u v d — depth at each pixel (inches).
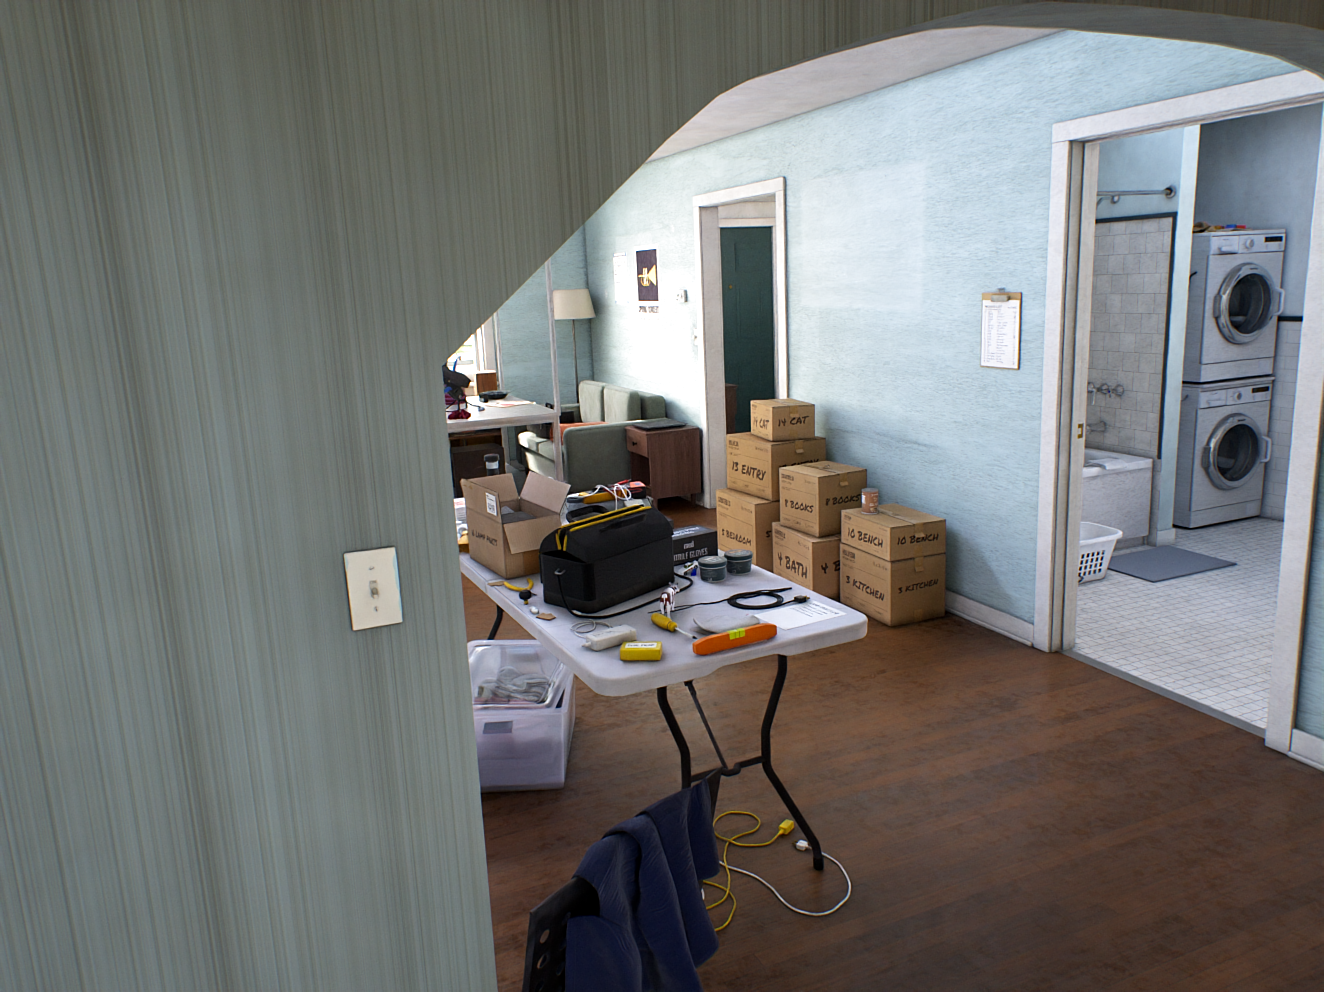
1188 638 168.53
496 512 118.01
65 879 52.00
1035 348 159.75
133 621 51.12
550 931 57.90
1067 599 163.68
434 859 60.12
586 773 131.46
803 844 112.01
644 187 291.87
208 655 52.86
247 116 49.21
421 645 57.45
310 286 51.70
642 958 62.77
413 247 53.42
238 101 48.94
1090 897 101.61
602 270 331.60
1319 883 102.52
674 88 57.74
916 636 174.73
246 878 55.76
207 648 52.78
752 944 96.65
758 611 103.49
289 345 51.79
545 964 58.57
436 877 60.38
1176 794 120.22
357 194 51.84
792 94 188.23
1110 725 138.49
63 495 48.87
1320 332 117.89
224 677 53.39
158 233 48.55
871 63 163.36
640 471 285.03
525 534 118.17
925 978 91.10
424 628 57.35
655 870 60.92
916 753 132.87
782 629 97.97
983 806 119.27
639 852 61.97
